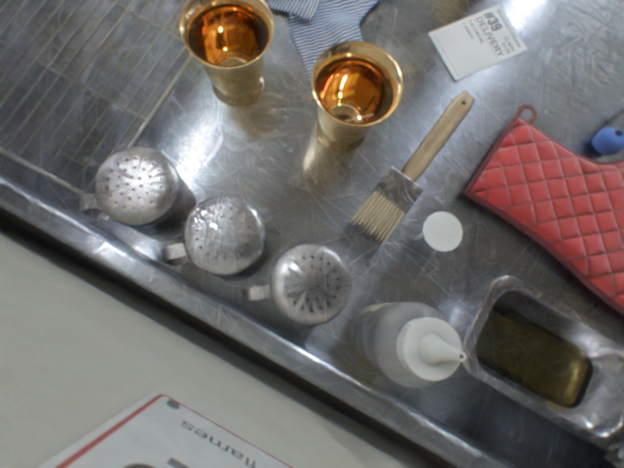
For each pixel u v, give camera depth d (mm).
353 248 459
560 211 459
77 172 449
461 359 240
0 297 199
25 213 349
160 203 354
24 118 455
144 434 139
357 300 449
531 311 421
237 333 346
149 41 484
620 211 465
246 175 464
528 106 493
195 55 377
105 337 228
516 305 424
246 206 361
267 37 392
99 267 483
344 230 462
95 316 260
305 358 347
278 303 350
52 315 215
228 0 401
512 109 508
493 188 457
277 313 440
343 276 356
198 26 403
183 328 393
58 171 447
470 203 481
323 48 497
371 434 398
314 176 471
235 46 460
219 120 473
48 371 150
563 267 476
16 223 464
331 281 354
